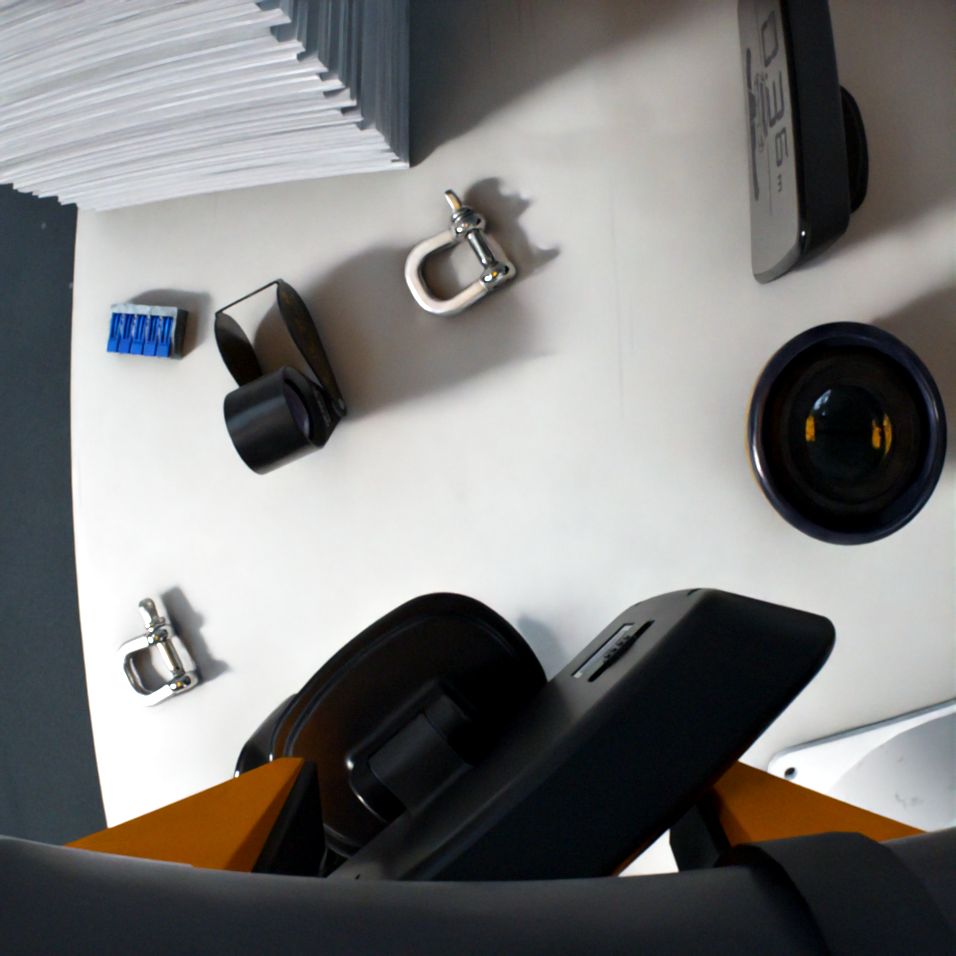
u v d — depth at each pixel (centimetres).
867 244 26.0
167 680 31.6
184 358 30.6
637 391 27.8
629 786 9.2
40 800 136.5
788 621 9.7
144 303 30.7
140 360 30.9
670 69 26.7
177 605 31.3
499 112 27.9
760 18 22.2
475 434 28.8
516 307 28.3
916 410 22.4
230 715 31.2
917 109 25.1
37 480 131.2
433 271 28.7
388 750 13.2
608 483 28.2
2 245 130.1
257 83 20.0
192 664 31.3
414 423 29.2
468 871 9.2
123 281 30.8
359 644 15.2
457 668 15.1
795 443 23.3
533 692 15.3
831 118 20.0
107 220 30.8
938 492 26.1
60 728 134.0
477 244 27.5
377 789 12.9
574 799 9.3
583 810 9.2
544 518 28.6
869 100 25.5
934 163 25.2
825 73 19.9
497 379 28.6
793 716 27.5
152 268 30.6
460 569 29.2
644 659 9.8
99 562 31.8
